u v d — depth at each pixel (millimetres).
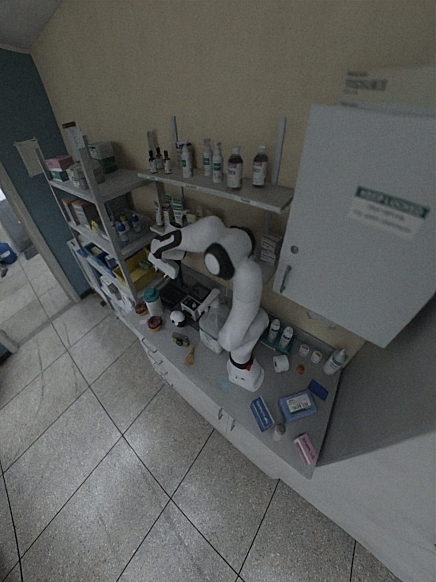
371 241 464
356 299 573
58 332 2350
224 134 803
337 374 1007
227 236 611
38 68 1398
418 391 395
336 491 781
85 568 1036
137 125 1083
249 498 1305
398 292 478
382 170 373
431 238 371
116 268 1515
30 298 2798
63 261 2330
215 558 1086
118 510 1252
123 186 1033
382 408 513
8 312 2607
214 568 1052
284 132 658
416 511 474
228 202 993
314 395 943
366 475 548
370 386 648
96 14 811
